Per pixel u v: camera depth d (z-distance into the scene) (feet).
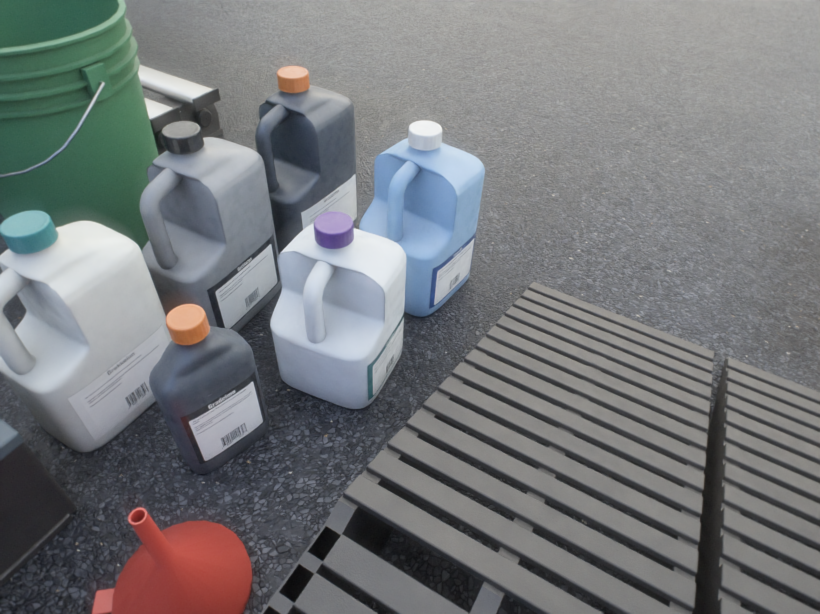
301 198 2.936
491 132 4.531
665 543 1.702
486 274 3.278
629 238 3.588
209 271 2.494
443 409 2.053
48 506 2.038
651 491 1.896
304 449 2.408
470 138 4.444
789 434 2.369
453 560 1.525
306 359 2.410
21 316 2.886
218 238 2.508
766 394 2.602
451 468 1.804
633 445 2.079
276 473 2.323
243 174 2.473
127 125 2.875
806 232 3.720
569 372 2.458
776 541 1.795
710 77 5.546
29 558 2.030
